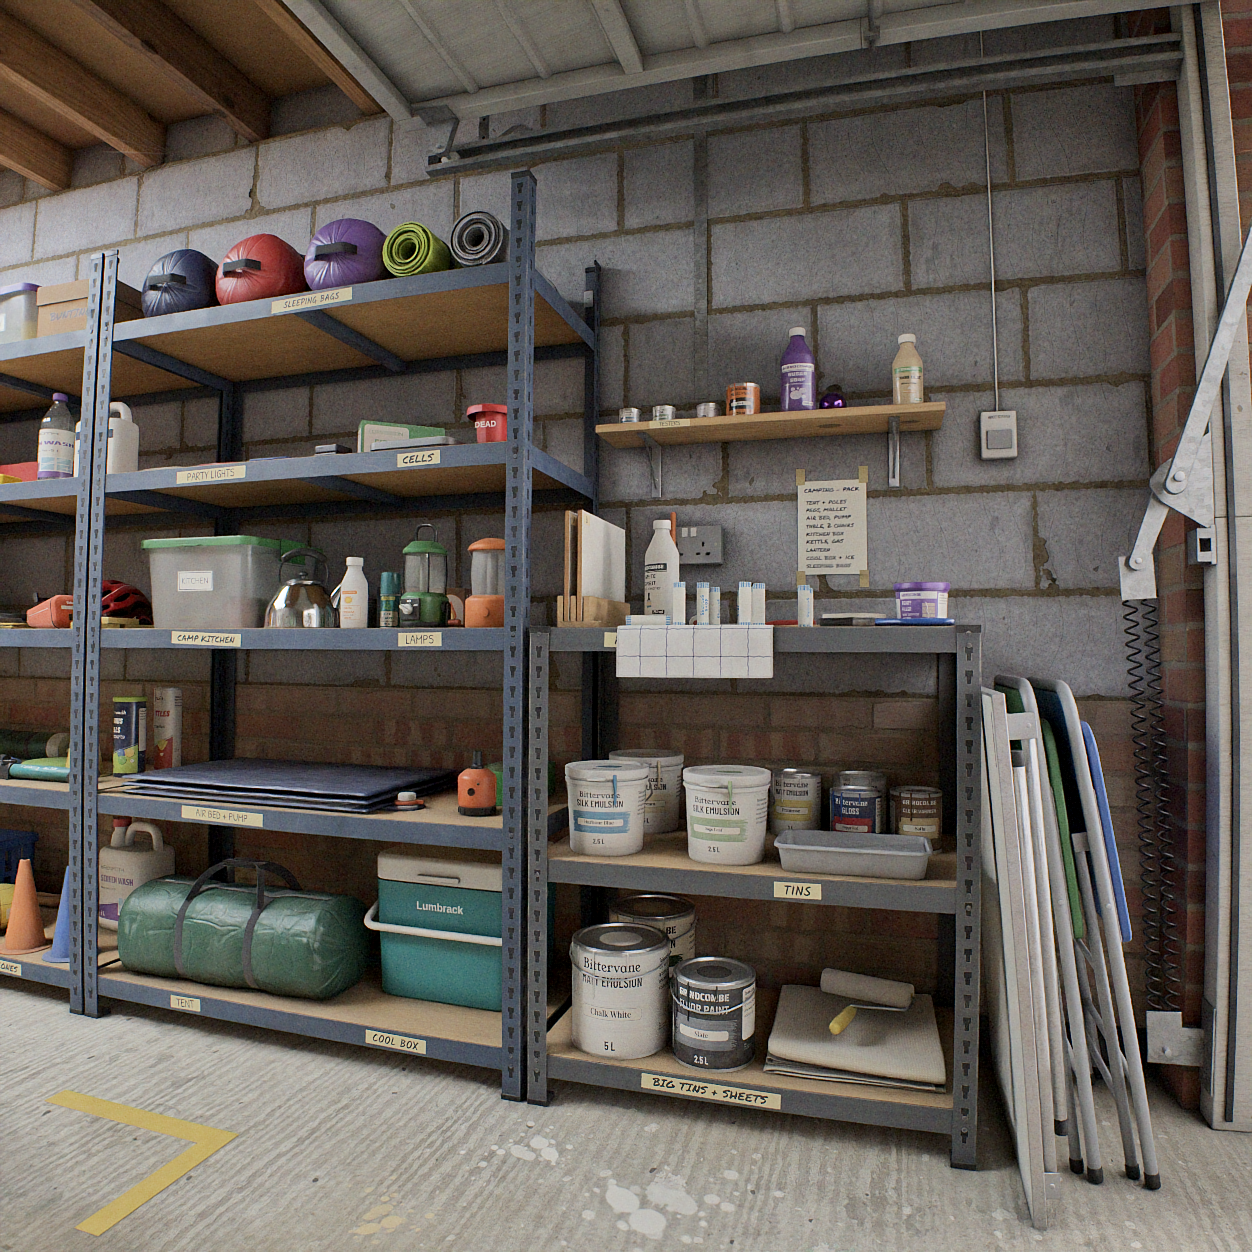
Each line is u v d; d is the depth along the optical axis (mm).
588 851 1612
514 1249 1173
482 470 1878
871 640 1439
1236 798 1451
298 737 2286
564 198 2126
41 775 2057
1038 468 1789
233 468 1830
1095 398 1761
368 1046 1683
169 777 1890
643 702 2016
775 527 1944
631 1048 1560
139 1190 1270
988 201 1836
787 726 1919
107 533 2512
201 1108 1526
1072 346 1777
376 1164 1373
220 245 2434
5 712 2610
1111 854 1342
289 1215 1232
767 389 1961
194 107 2474
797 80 1968
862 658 1878
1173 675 1624
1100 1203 1253
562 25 1681
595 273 2048
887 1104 1400
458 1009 1773
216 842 2317
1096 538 1751
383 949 1848
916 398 1762
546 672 1602
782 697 1925
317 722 2271
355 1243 1175
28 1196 1236
